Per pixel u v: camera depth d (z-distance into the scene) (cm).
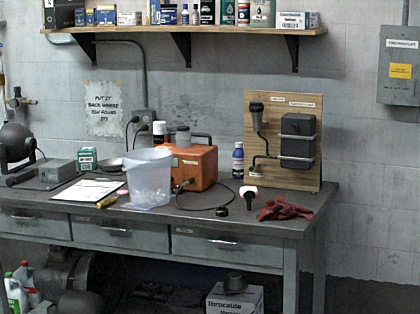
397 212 281.7
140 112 285.3
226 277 315.4
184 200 250.7
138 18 259.1
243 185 272.0
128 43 276.7
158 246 246.7
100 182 269.1
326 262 299.5
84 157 285.5
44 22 258.4
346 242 293.1
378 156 273.6
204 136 265.0
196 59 274.4
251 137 262.3
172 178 258.6
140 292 307.9
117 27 251.7
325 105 269.9
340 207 287.0
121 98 289.7
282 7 257.0
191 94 281.6
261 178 268.6
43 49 288.9
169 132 268.0
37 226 257.3
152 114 285.8
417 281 292.6
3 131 261.0
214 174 269.6
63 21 258.1
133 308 307.8
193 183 258.5
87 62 286.5
